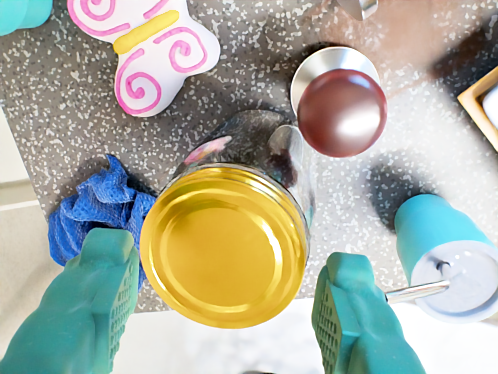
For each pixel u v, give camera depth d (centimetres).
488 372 48.4
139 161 31.2
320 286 14.0
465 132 26.9
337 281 13.3
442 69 25.8
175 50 26.7
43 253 96.2
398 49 25.8
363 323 11.5
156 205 16.6
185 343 53.9
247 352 52.8
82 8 26.4
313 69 25.7
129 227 29.5
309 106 19.2
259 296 17.3
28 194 70.4
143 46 27.0
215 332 52.5
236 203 16.0
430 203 26.8
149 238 17.2
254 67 27.6
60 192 33.2
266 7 26.2
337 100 18.8
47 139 31.8
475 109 22.9
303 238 16.9
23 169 74.7
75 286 11.7
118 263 12.8
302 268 16.5
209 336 52.9
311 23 26.1
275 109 28.3
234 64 27.7
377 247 30.6
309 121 19.4
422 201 27.4
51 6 27.9
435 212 24.6
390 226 29.9
